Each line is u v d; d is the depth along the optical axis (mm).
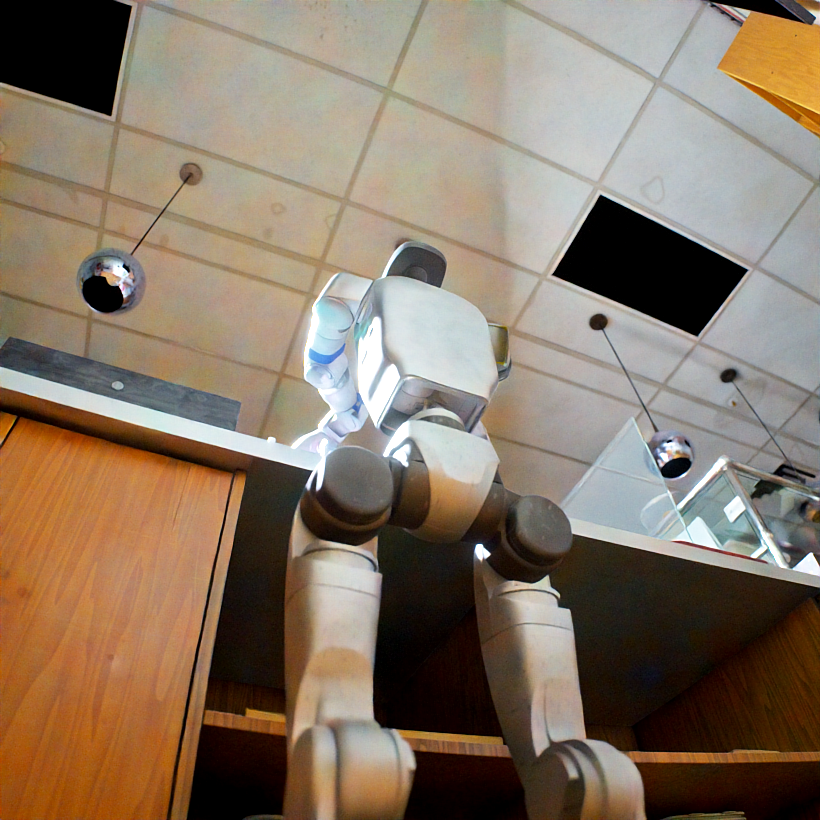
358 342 1009
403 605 1240
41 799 523
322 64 2715
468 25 2647
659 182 3194
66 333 3548
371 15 2594
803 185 3223
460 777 811
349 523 637
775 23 2087
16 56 2528
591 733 1714
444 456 701
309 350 1097
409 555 1132
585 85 2850
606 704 1660
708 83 2852
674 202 3274
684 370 4057
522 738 574
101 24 2492
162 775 592
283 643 1315
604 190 3208
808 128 2487
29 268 3250
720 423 4403
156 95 2736
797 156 3111
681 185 3209
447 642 1315
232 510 894
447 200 3207
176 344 3658
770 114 2958
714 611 1365
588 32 2685
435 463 691
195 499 884
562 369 3986
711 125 2994
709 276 3583
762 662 1437
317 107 2848
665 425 4376
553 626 648
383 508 640
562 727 578
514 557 704
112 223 3135
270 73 2726
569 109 2925
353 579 585
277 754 717
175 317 3544
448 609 1261
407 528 707
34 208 3026
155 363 3743
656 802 1010
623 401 4192
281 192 3113
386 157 3036
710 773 925
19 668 606
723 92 2882
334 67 2734
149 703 644
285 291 3492
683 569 1235
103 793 554
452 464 697
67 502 786
